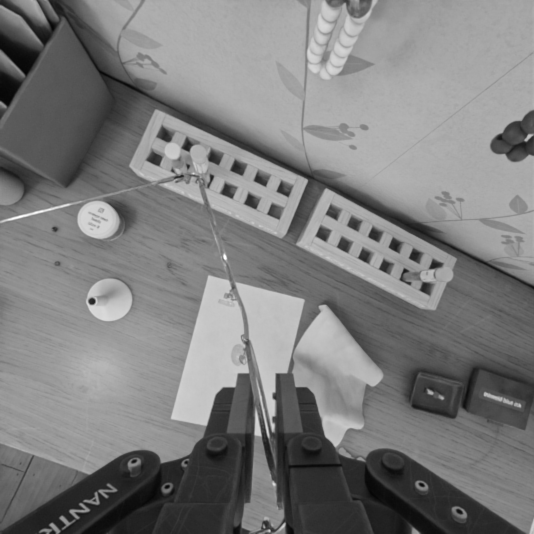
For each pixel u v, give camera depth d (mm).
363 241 409
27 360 380
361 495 75
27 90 278
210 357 409
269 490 414
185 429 402
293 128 349
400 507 69
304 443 82
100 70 407
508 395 451
